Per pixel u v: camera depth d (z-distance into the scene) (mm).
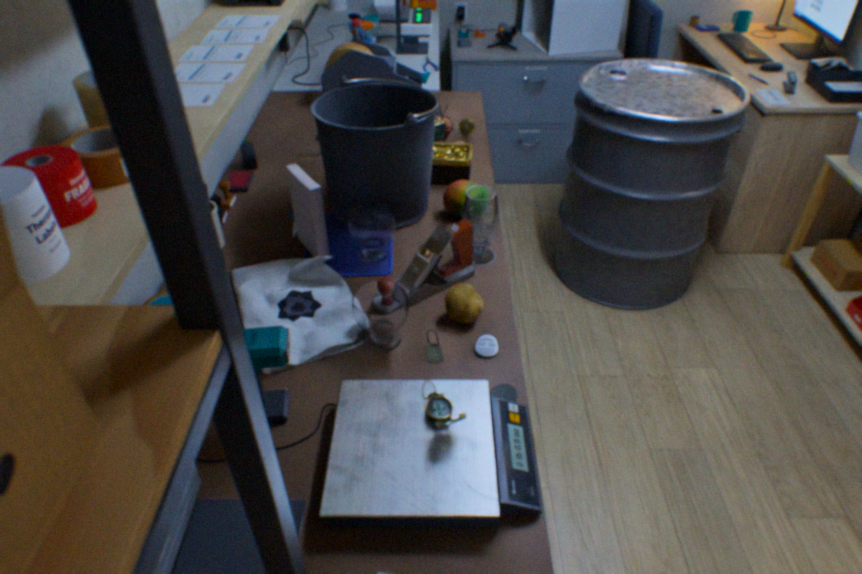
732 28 3332
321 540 875
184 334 401
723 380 2342
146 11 294
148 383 367
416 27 2676
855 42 2915
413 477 900
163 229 355
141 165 330
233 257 1417
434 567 844
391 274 1363
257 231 1501
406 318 1248
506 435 977
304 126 1981
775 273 2864
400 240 1468
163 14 1384
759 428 2163
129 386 366
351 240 1461
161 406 353
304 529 889
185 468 346
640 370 2385
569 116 3283
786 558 1793
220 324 401
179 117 332
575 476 2014
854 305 2442
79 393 317
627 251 2491
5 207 647
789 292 2754
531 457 961
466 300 1210
